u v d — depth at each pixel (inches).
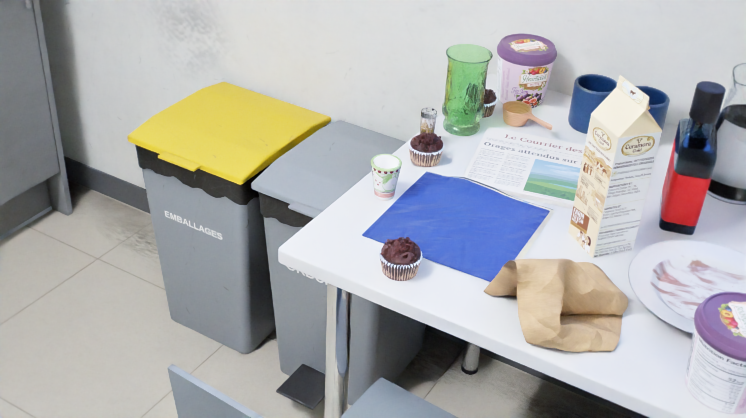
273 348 90.14
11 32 91.78
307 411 83.48
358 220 57.45
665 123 70.06
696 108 54.79
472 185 60.82
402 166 63.07
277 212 75.78
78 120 107.53
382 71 81.84
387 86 82.30
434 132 67.24
